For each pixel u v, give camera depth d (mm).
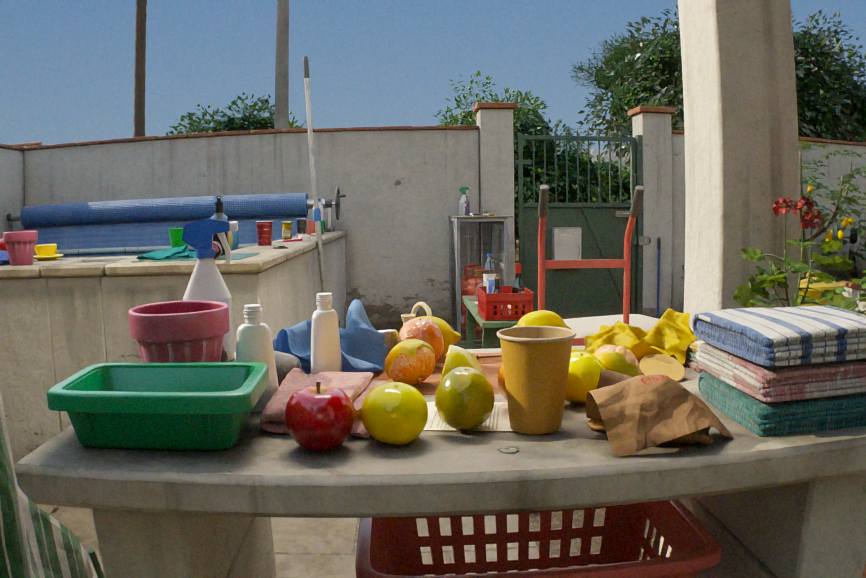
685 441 731
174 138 6175
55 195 6134
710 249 1785
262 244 3488
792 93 1699
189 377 850
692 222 1901
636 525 1174
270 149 6233
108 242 5751
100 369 831
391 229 6371
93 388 801
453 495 680
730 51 1678
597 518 2407
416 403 759
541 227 2501
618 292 6573
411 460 723
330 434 724
